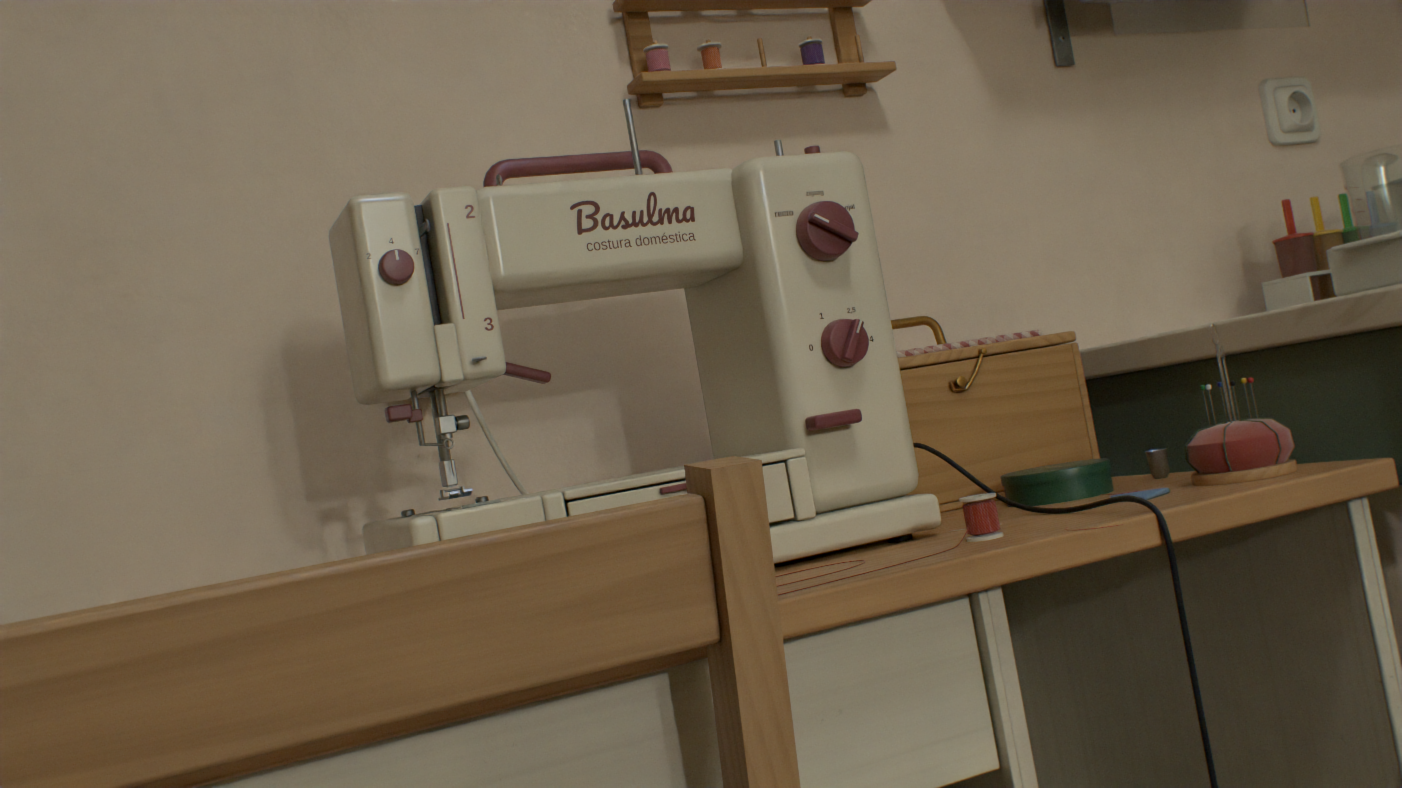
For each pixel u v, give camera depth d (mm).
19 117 1050
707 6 1285
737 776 662
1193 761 1116
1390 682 935
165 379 1071
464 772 677
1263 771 1048
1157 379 1229
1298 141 1612
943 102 1414
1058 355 1184
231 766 607
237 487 1084
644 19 1270
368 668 581
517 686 610
